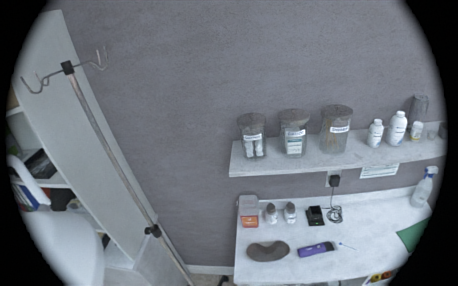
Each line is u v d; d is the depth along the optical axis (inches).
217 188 41.96
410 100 27.74
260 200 42.20
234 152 31.89
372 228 33.93
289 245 35.01
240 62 28.06
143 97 32.51
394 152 24.97
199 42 27.19
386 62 25.51
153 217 48.08
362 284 31.75
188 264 63.17
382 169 35.03
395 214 34.92
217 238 52.27
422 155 23.09
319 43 25.56
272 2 23.68
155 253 46.33
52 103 24.88
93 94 32.91
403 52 24.37
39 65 22.72
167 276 50.03
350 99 29.04
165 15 25.68
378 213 36.26
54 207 35.50
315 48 25.96
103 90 32.54
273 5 23.85
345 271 28.74
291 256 33.14
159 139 36.73
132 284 44.60
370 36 24.13
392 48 24.40
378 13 22.45
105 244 41.63
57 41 25.58
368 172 35.71
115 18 26.29
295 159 27.86
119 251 40.57
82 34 27.77
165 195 45.00
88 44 28.55
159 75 30.26
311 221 37.84
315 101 29.87
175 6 24.99
